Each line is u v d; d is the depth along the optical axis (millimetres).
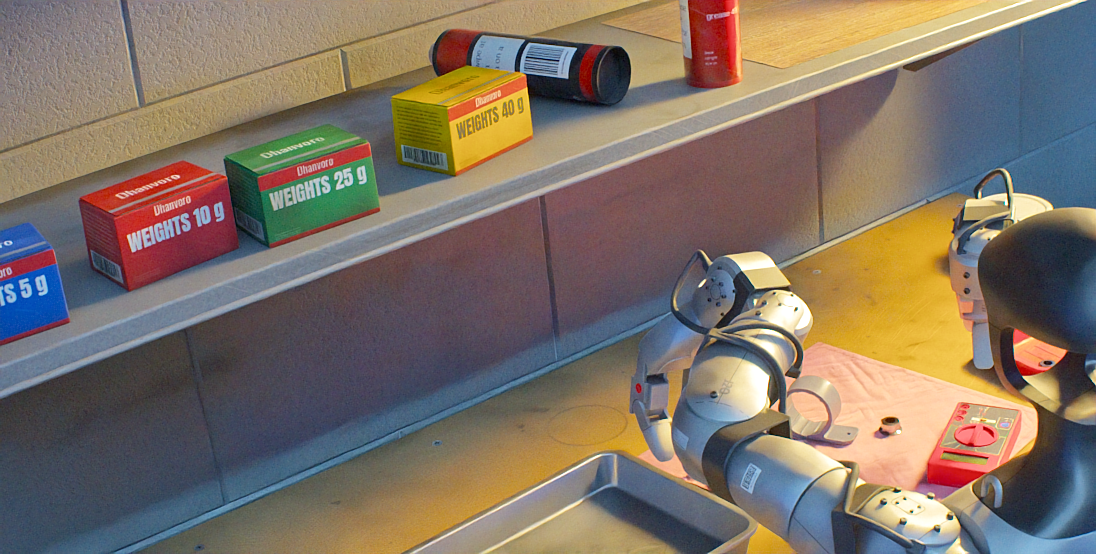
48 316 1085
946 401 1655
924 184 2162
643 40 1602
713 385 1155
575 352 1849
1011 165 2280
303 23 1507
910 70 2042
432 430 1718
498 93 1306
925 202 2176
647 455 1623
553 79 1417
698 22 1411
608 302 1856
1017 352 1733
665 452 1377
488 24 1641
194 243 1163
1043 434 1035
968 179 2230
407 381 1708
